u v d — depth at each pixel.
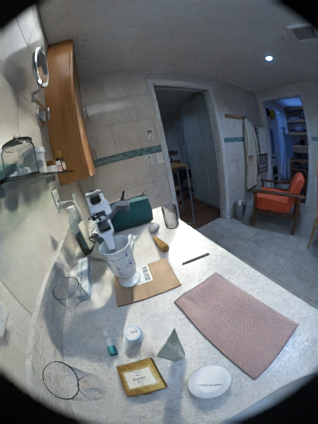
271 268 1.011
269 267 1.033
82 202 1.119
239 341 0.140
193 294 0.276
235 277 0.297
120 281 0.352
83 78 0.929
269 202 1.520
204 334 0.181
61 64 0.440
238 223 1.930
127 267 0.318
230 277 0.302
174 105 2.608
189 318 0.225
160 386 0.086
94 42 0.513
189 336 0.188
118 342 0.188
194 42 0.694
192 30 0.528
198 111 2.059
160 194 1.568
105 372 0.114
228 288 0.264
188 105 2.213
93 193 0.390
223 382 0.068
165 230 0.610
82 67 0.776
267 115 1.971
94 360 0.138
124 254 0.308
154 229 0.593
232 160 1.900
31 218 0.316
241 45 0.617
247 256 1.287
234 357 0.114
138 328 0.205
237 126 1.809
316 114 0.936
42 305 0.187
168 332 0.205
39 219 0.364
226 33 0.498
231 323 0.183
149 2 0.218
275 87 1.379
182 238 0.525
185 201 3.310
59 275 0.332
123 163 1.333
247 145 1.849
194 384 0.079
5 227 0.186
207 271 0.345
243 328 0.162
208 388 0.065
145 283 0.346
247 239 1.541
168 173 1.532
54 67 0.428
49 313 0.192
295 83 0.977
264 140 1.988
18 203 0.262
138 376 0.107
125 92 1.144
